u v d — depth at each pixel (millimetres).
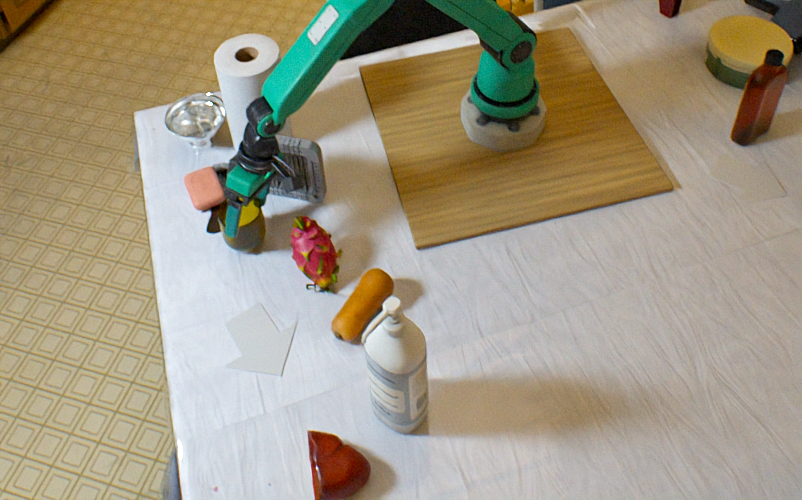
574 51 1885
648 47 1908
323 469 1153
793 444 1208
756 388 1275
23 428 2016
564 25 1981
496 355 1331
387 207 1572
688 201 1559
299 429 1249
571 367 1311
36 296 2305
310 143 1500
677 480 1175
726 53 1768
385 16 2111
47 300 2294
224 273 1469
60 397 2075
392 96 1789
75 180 2632
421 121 1727
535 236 1509
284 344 1356
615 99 1759
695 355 1320
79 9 3341
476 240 1506
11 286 2333
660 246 1483
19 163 2697
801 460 1191
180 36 3184
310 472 1200
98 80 3001
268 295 1431
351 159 1669
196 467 1211
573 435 1229
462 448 1219
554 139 1675
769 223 1514
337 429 1247
